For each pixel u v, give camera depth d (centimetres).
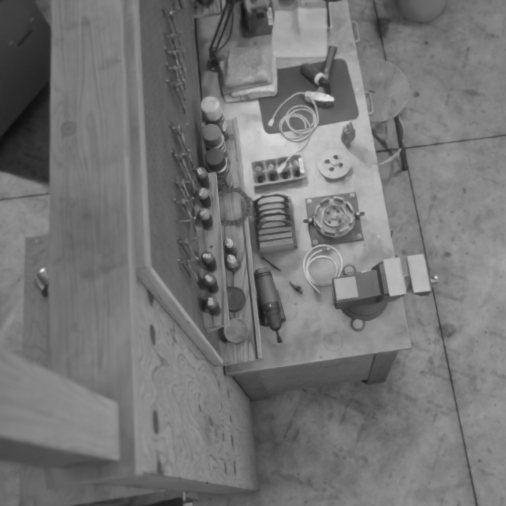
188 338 176.1
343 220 252.2
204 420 184.1
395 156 343.6
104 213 124.3
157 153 153.0
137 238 126.0
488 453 311.6
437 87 383.9
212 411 199.9
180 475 144.9
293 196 260.1
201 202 195.6
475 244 349.2
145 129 143.1
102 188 126.2
